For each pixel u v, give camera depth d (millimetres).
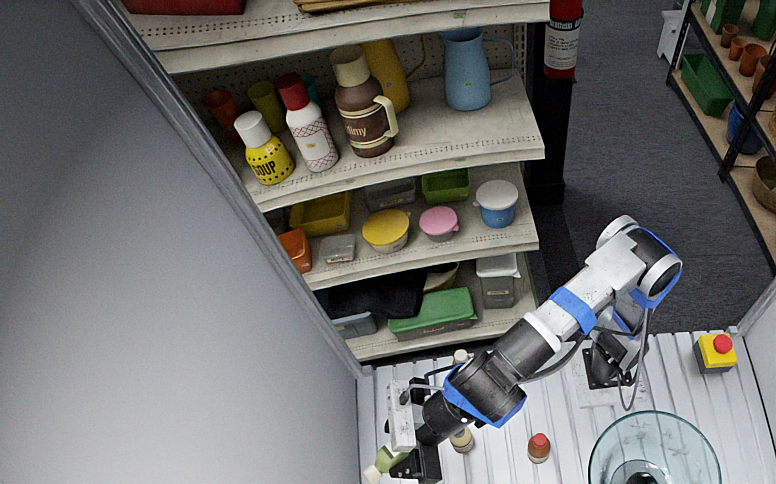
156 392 331
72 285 246
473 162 1039
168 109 334
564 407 961
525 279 1822
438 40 1002
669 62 2369
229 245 457
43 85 243
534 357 540
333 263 1375
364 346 1750
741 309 2001
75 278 248
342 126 1049
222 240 441
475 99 1023
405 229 1320
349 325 1650
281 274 601
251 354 514
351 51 778
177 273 360
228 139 1048
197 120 357
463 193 1395
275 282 589
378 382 968
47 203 234
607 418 957
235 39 655
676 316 1982
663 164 2205
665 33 2309
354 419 936
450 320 1664
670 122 2298
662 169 2195
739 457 943
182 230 365
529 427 963
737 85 1781
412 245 1389
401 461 675
